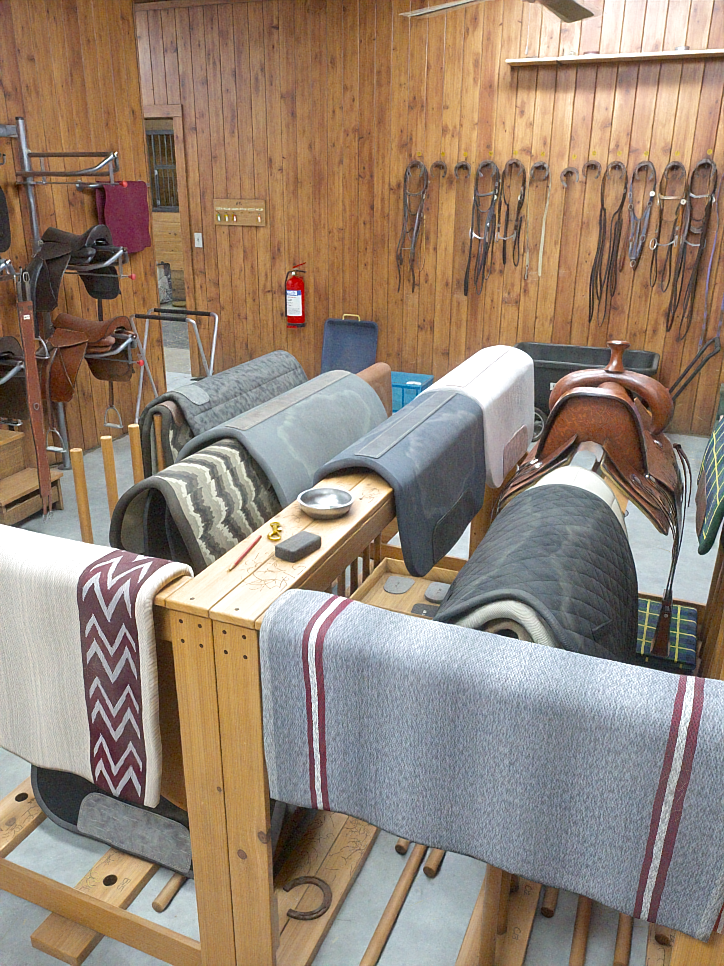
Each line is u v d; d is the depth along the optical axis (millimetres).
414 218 5890
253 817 1485
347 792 1318
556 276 5627
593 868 1168
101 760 1538
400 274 6076
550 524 1615
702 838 1071
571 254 5538
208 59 6112
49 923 1889
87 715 1524
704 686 1102
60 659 1508
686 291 5222
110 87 4923
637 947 1880
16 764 2451
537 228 5570
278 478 2168
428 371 6248
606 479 2074
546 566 1449
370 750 1271
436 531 2076
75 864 2098
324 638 1241
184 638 1399
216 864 1575
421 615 3075
